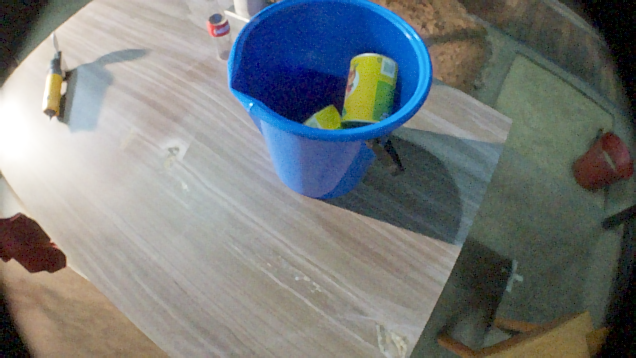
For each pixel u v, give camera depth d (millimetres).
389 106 421
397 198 581
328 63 531
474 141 642
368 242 544
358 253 535
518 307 1225
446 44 1864
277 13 410
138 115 642
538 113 1698
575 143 1625
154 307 485
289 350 468
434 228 558
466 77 1755
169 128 630
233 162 601
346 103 432
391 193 585
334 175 458
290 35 458
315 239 543
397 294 508
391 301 503
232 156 607
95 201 557
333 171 442
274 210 563
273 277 514
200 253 526
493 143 642
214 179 585
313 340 475
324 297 503
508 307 1225
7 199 1336
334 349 471
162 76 690
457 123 660
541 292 1252
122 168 588
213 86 679
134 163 593
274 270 518
